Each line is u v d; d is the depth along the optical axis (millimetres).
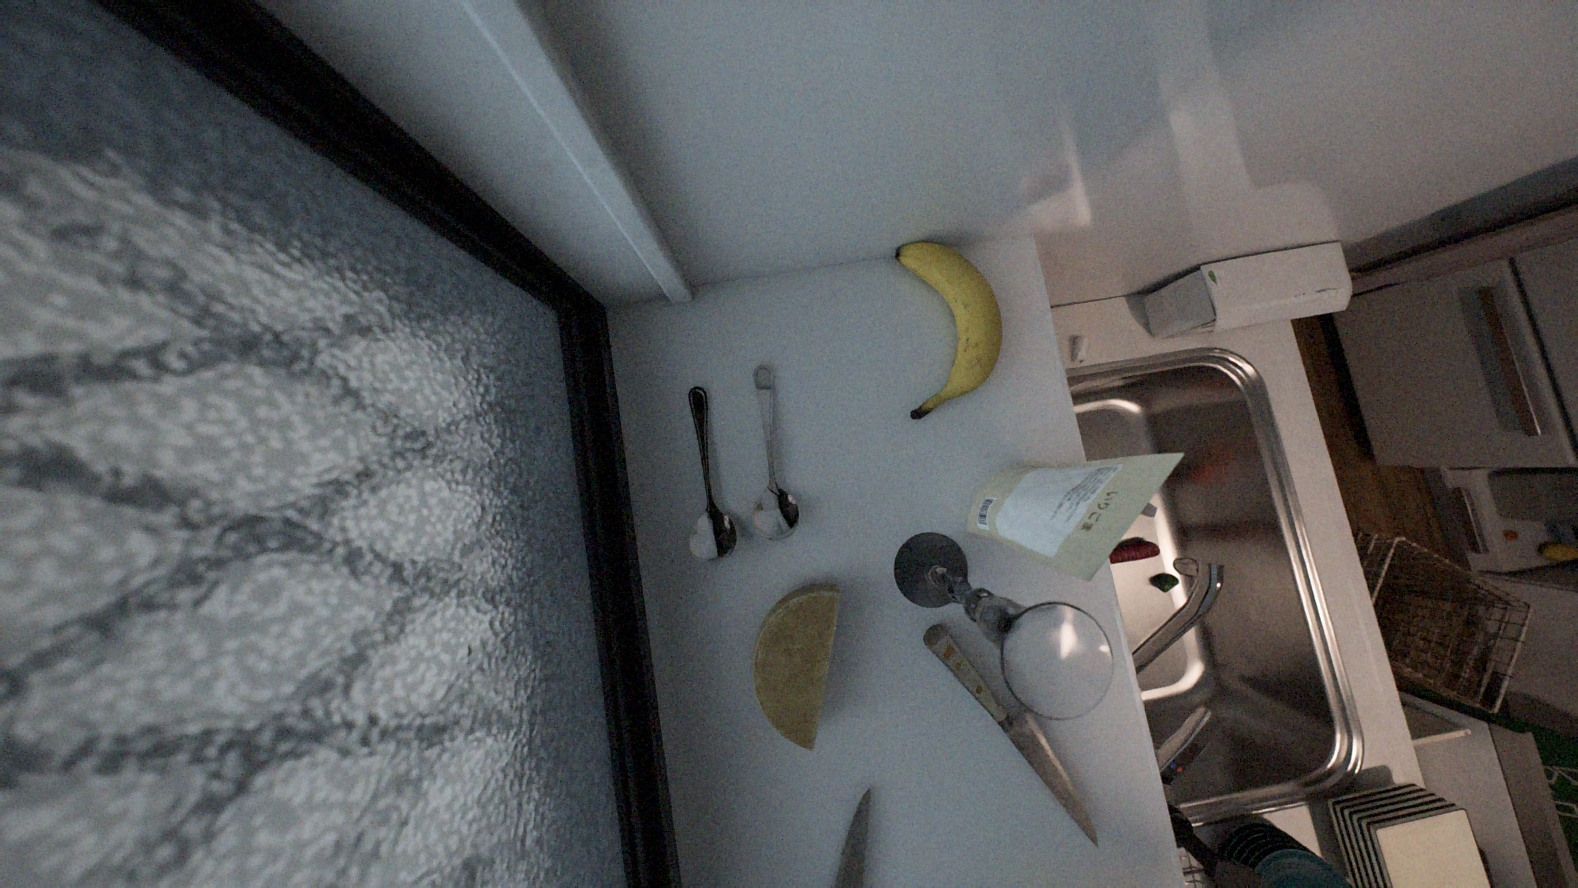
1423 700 759
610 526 335
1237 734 697
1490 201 517
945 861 339
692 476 366
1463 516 1406
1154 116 263
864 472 369
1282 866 537
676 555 359
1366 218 504
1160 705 777
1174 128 278
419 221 203
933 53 193
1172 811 485
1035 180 306
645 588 356
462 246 227
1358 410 1531
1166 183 346
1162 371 665
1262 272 557
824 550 361
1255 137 303
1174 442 786
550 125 180
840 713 349
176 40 119
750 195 270
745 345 378
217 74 128
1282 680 672
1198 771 644
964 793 345
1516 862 684
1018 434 374
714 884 335
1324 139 321
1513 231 471
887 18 174
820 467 368
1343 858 588
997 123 243
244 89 133
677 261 335
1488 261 590
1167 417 791
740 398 373
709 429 370
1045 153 278
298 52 140
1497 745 684
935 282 367
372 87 160
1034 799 345
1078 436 375
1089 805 345
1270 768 630
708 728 346
